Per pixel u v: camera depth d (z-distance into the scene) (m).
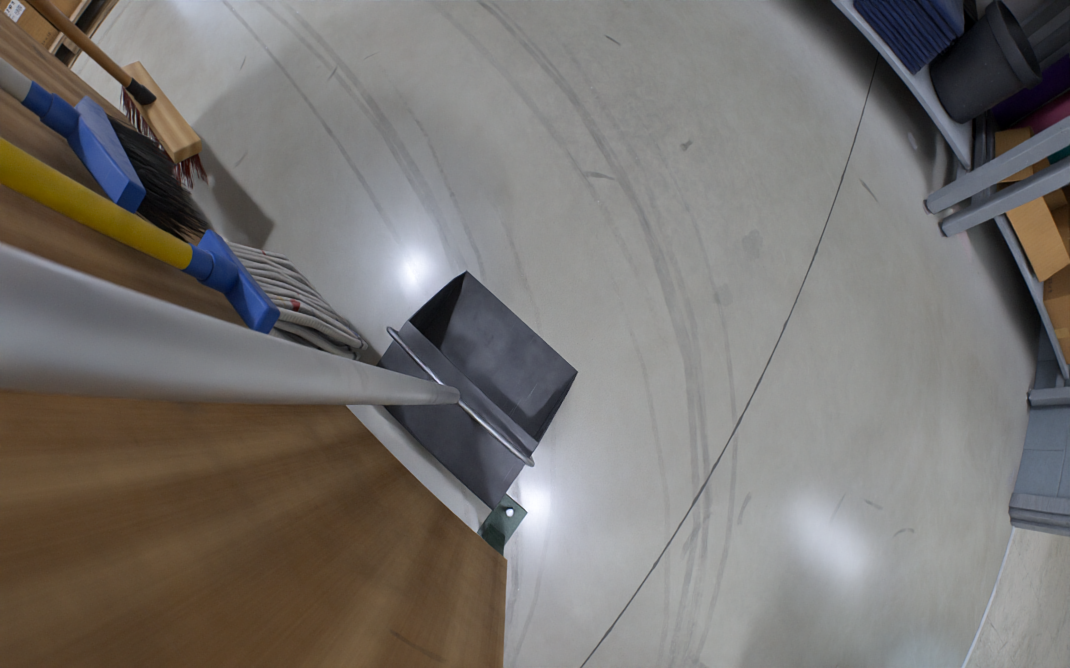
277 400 0.128
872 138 0.944
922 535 0.811
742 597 0.774
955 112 0.727
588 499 0.784
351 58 0.869
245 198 0.814
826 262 0.876
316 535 0.289
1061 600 0.812
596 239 0.844
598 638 0.751
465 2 0.904
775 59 0.946
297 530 0.273
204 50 0.859
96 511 0.122
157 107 0.547
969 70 0.614
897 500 0.818
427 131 0.853
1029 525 0.742
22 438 0.098
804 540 0.795
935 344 0.880
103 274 0.248
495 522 0.763
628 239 0.848
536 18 0.907
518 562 0.762
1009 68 0.495
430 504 0.566
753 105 0.916
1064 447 0.678
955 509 0.826
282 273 0.509
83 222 0.178
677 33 0.928
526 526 0.771
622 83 0.895
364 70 0.866
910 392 0.855
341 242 0.814
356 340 0.590
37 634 0.060
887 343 0.865
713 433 0.812
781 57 0.949
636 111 0.887
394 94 0.861
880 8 0.703
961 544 0.815
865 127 0.947
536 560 0.765
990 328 0.911
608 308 0.828
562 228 0.842
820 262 0.875
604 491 0.787
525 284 0.825
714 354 0.831
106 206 0.193
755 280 0.856
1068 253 0.592
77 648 0.073
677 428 0.809
